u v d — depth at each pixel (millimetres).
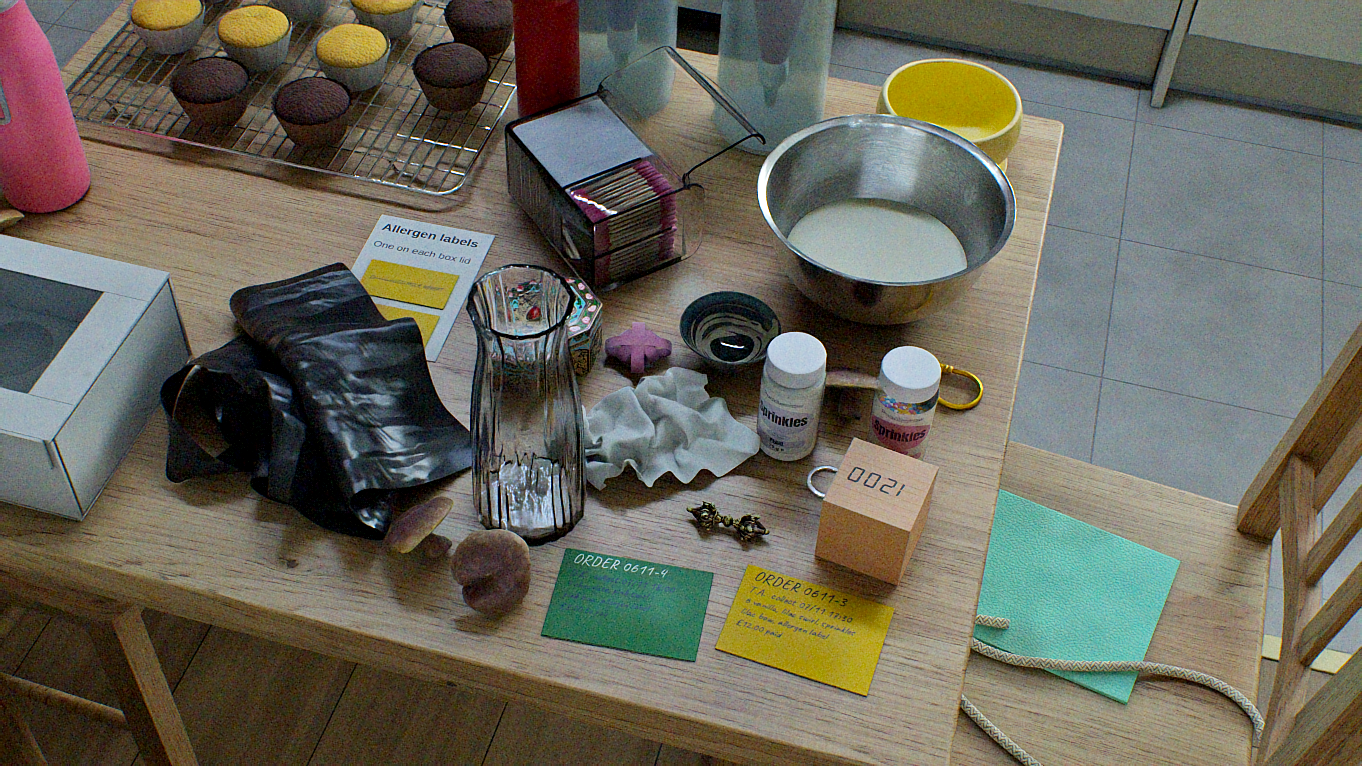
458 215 1359
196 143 1388
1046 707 1392
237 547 1118
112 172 1382
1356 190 2586
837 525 1096
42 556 1115
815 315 1291
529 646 1071
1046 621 1448
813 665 1066
